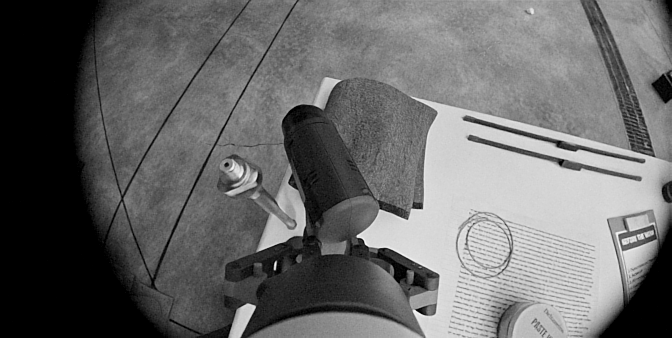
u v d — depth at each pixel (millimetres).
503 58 1790
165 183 1129
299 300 82
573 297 430
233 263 145
